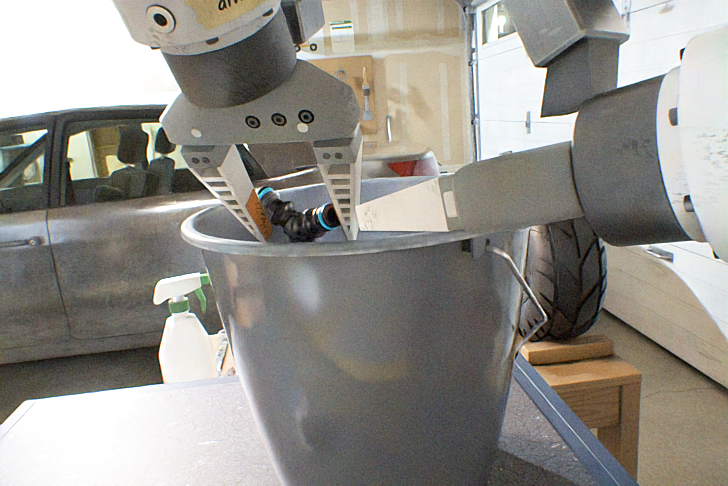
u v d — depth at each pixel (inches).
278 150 107.77
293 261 14.04
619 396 41.11
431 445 16.12
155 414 27.25
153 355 123.53
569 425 23.63
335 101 10.71
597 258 40.46
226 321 17.04
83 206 101.56
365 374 14.92
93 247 101.67
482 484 18.71
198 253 103.93
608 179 7.37
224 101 10.05
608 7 8.49
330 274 13.96
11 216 100.20
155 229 102.21
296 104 10.60
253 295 15.14
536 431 23.25
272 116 10.91
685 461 74.36
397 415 15.44
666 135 6.75
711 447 76.73
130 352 126.27
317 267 13.94
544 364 43.01
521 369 28.82
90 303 103.93
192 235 15.78
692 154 6.27
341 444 15.94
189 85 9.98
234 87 9.85
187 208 102.44
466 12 194.52
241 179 13.49
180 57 9.49
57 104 197.46
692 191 6.38
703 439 78.59
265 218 14.72
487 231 8.02
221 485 21.52
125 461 23.61
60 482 22.56
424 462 16.30
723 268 87.73
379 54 205.41
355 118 11.16
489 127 192.34
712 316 91.20
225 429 25.40
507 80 170.92
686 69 6.50
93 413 27.86
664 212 7.11
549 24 7.92
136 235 102.01
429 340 14.83
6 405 106.15
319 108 10.63
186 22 8.52
